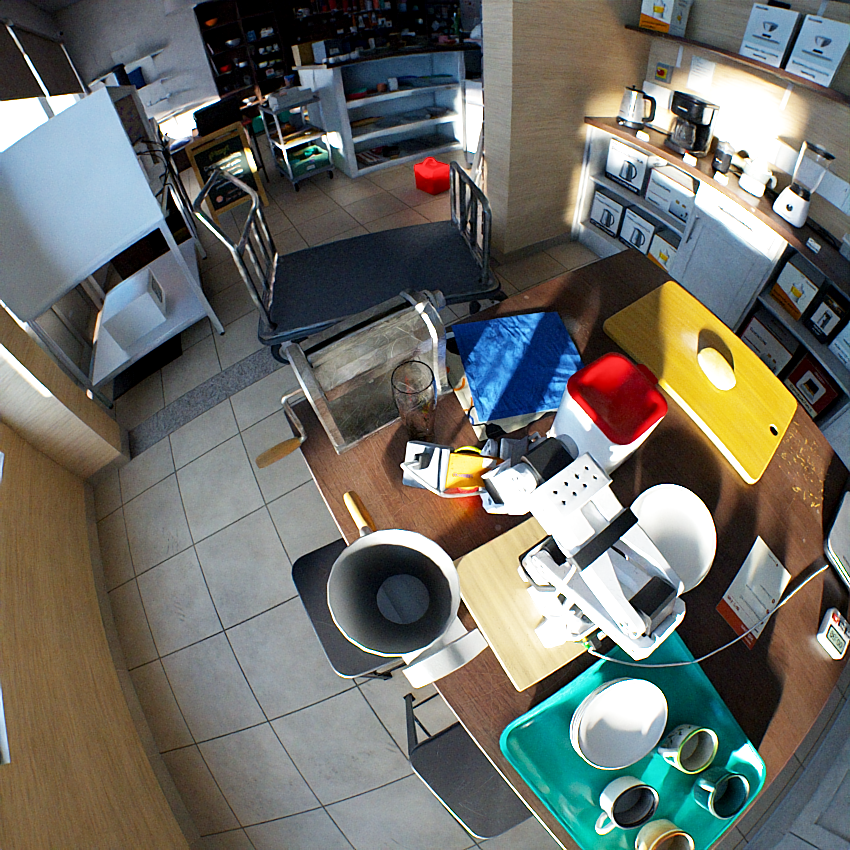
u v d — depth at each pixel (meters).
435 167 2.506
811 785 0.517
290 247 2.441
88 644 0.930
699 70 1.078
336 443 0.542
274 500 1.488
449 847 0.719
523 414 0.567
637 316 0.646
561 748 0.319
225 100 2.370
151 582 1.290
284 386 1.786
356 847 0.721
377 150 3.195
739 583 0.393
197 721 0.976
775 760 0.231
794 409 0.514
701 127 1.157
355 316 0.502
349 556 0.280
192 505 1.485
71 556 1.122
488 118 1.489
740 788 0.205
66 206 0.933
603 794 0.261
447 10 4.203
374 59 2.097
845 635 0.284
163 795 0.711
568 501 0.243
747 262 1.229
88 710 0.712
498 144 1.562
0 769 0.314
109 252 1.236
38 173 0.748
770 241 1.058
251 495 1.502
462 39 2.448
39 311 1.138
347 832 0.758
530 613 0.407
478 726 0.350
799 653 0.308
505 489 0.287
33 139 0.647
